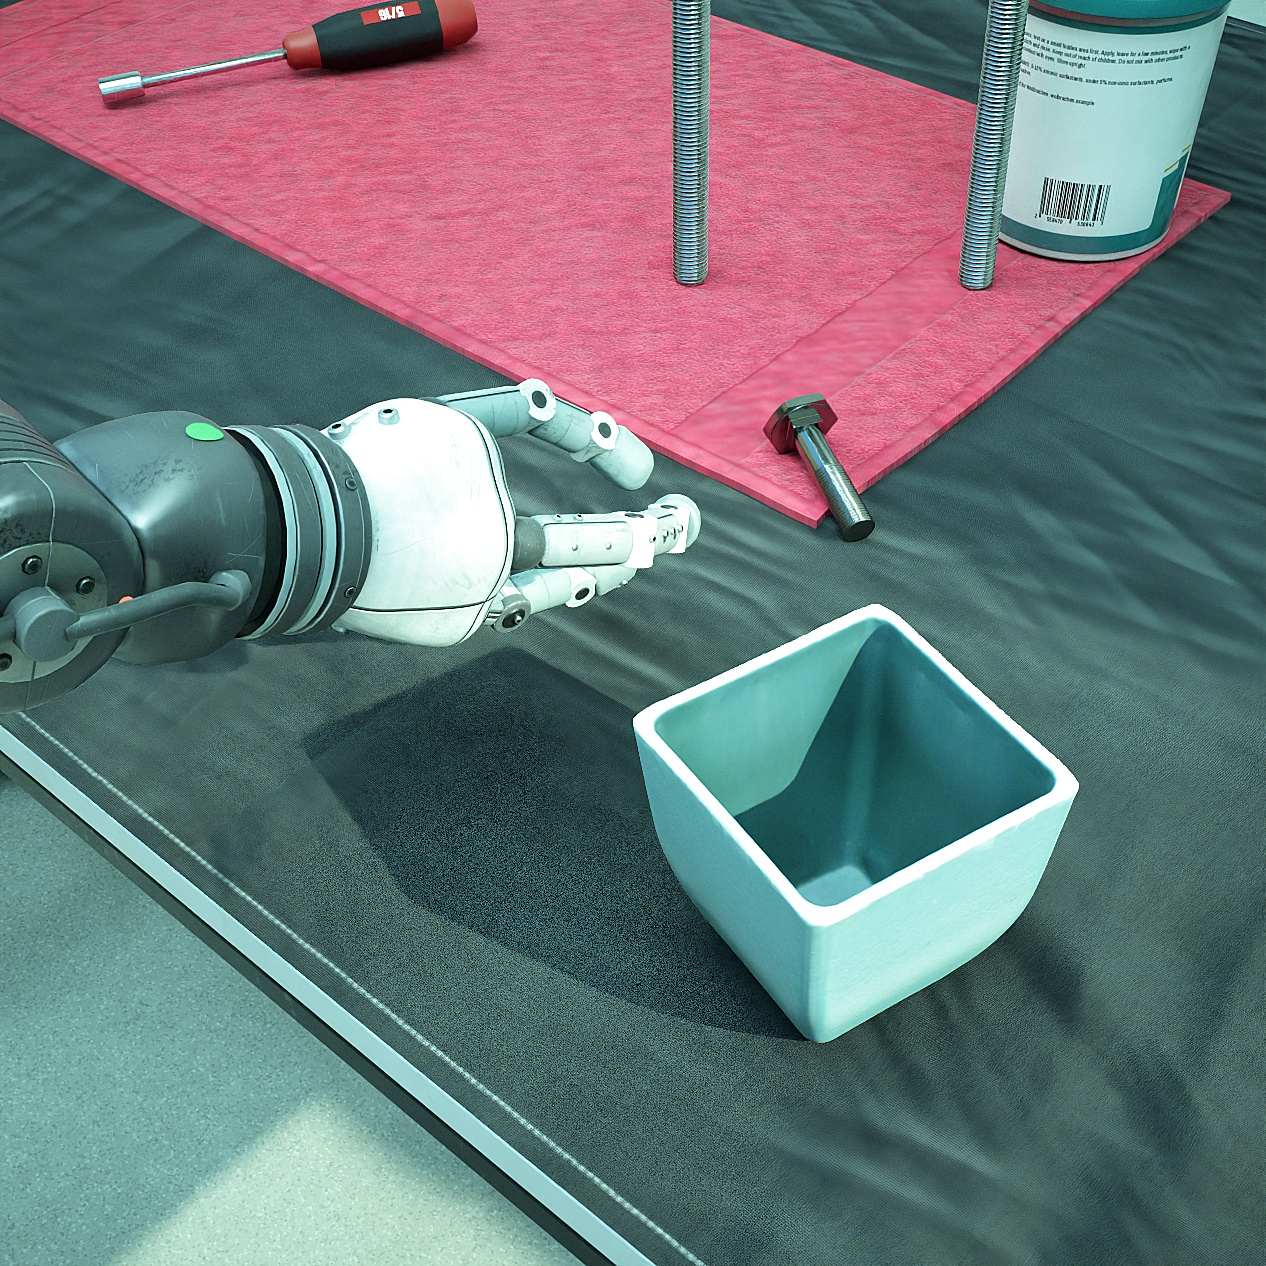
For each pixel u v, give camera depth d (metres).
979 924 0.497
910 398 0.753
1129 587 0.668
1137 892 0.562
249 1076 1.437
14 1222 1.346
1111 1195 0.485
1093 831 0.580
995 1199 0.485
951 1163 0.493
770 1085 0.513
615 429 0.612
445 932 0.556
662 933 0.554
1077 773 0.599
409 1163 1.376
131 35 1.039
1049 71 0.773
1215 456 0.726
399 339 0.803
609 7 1.052
